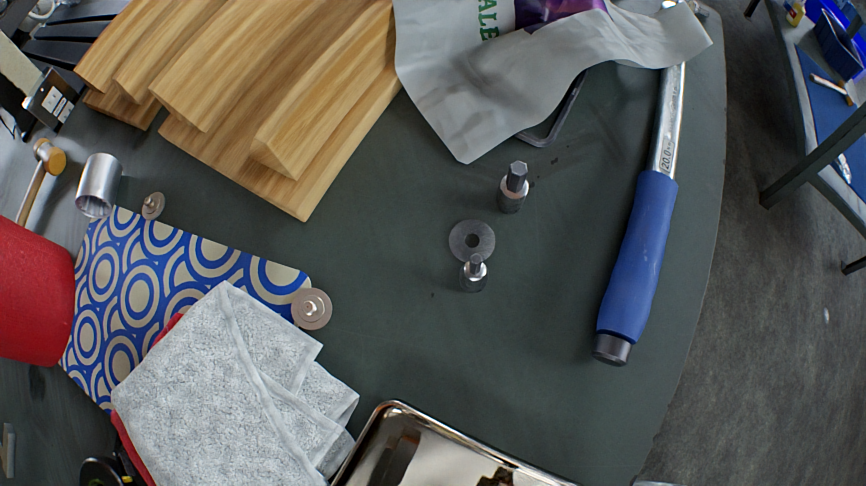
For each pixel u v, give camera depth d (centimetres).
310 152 27.3
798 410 69.0
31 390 25.7
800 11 73.2
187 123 30.2
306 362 23.2
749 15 114.6
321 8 33.7
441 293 26.3
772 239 85.5
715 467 69.5
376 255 27.4
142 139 33.4
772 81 103.2
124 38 34.6
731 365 77.2
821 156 57.6
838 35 72.1
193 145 29.8
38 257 23.6
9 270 18.8
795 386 71.6
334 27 32.5
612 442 22.4
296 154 25.8
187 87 27.8
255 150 25.4
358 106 29.1
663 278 25.3
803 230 84.9
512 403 23.8
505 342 25.1
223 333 21.7
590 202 27.4
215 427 18.8
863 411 60.5
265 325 24.0
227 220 29.3
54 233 31.5
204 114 29.5
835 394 66.8
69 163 34.6
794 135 95.3
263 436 19.5
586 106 30.0
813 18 95.9
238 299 24.4
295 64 31.3
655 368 23.5
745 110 99.2
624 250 24.1
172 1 38.0
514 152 29.0
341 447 22.9
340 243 27.9
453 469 22.5
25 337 20.7
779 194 79.8
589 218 27.1
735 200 90.1
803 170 66.1
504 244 27.0
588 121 29.5
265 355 22.7
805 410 68.3
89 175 26.9
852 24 63.3
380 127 30.6
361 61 26.8
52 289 24.8
